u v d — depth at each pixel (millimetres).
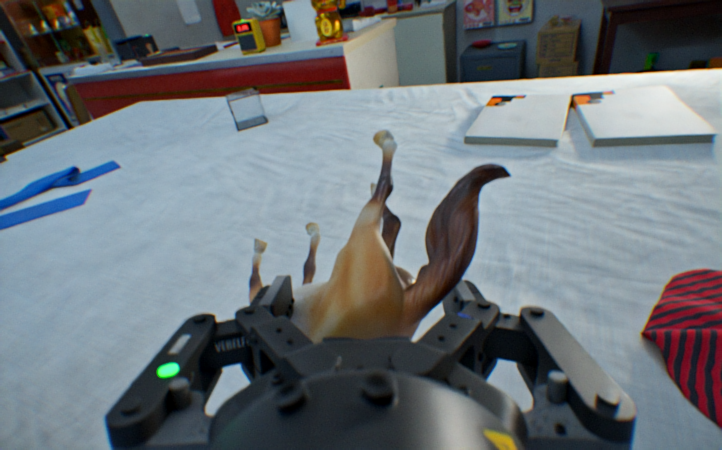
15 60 4431
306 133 827
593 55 2589
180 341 130
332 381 69
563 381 104
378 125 791
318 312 183
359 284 169
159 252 521
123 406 98
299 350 110
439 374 104
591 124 588
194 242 527
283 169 685
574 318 318
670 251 362
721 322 287
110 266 513
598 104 647
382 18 2624
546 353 119
